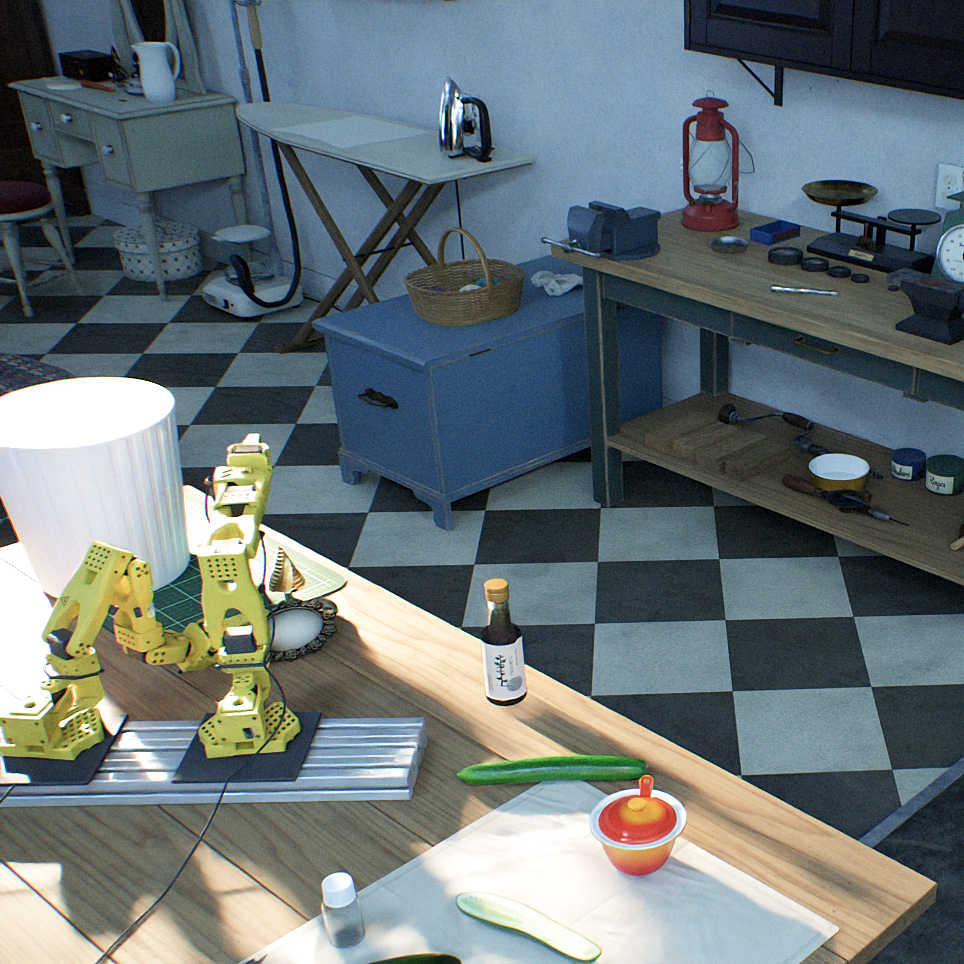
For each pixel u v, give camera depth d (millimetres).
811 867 1607
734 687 3177
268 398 4505
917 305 3023
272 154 5175
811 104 3581
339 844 1615
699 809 1690
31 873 1557
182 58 5122
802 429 3917
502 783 1705
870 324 3081
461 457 3720
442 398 3598
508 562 3637
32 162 5935
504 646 1807
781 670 3243
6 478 1926
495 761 1758
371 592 2102
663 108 3898
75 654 1661
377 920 1511
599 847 1624
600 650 3292
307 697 1864
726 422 3906
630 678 3195
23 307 5154
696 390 4267
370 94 4678
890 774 2920
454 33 4305
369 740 1724
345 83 4738
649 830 1542
